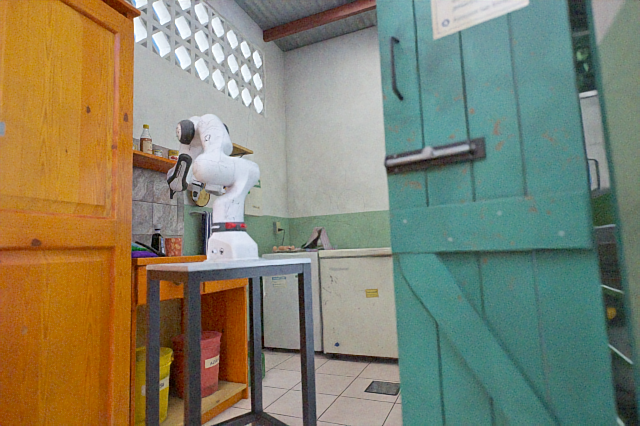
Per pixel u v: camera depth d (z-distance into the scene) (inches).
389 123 38.78
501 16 32.93
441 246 33.93
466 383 32.76
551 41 30.55
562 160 29.58
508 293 31.22
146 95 91.66
